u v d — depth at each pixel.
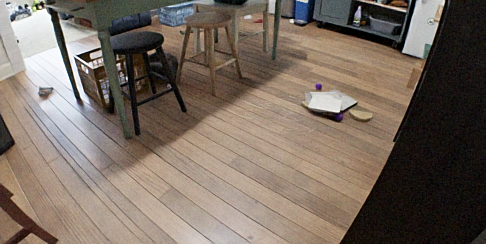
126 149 1.288
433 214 0.557
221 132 1.406
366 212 0.696
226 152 1.282
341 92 1.768
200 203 1.038
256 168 1.197
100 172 1.161
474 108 0.410
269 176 1.157
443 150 0.485
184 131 1.410
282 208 1.019
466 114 0.425
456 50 0.393
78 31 2.975
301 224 0.957
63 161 1.204
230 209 1.016
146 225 0.947
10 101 1.665
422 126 0.498
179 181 1.130
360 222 0.726
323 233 0.921
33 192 1.036
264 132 1.408
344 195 1.063
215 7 1.883
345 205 1.021
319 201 1.042
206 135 1.385
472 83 0.396
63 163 1.193
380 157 1.246
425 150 0.513
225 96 1.703
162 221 0.965
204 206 1.027
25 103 1.640
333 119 1.508
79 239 0.877
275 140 1.356
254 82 1.860
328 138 1.369
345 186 1.103
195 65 2.087
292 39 2.638
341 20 2.717
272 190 1.094
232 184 1.120
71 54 2.352
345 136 1.382
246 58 2.207
